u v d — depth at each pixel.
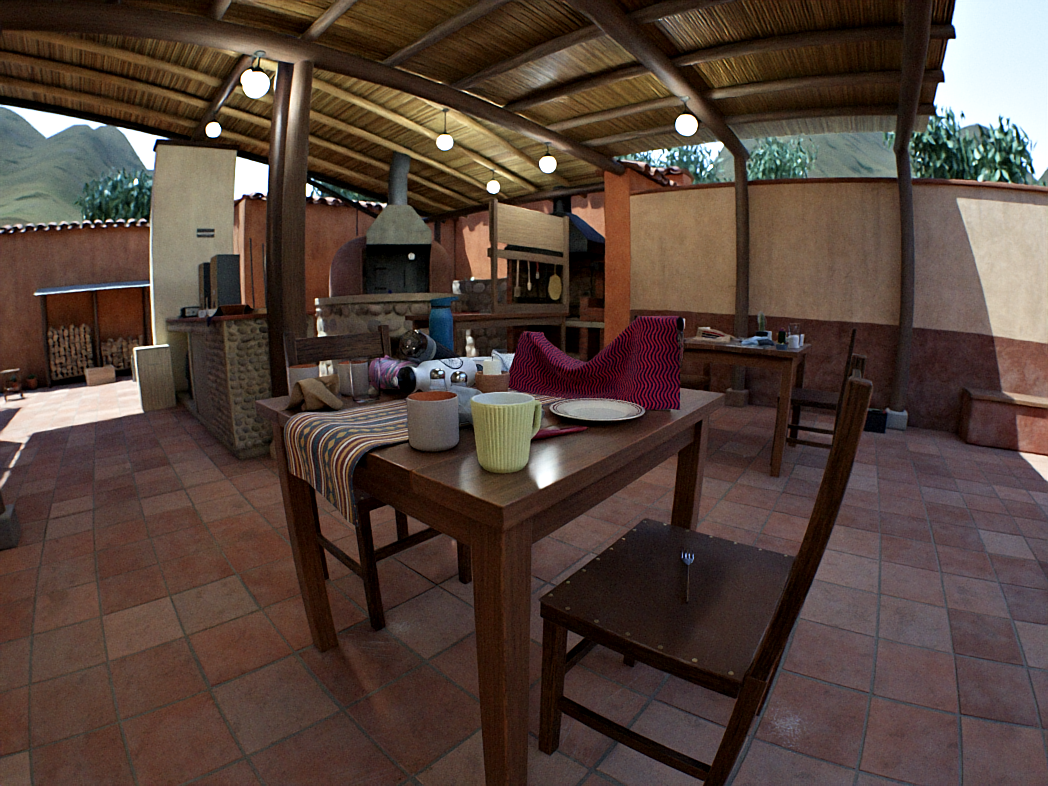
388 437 0.756
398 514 1.779
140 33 1.456
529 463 0.642
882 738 0.702
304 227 2.427
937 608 1.098
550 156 3.987
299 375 1.032
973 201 2.648
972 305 2.828
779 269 4.044
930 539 1.538
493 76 2.899
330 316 5.894
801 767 0.701
